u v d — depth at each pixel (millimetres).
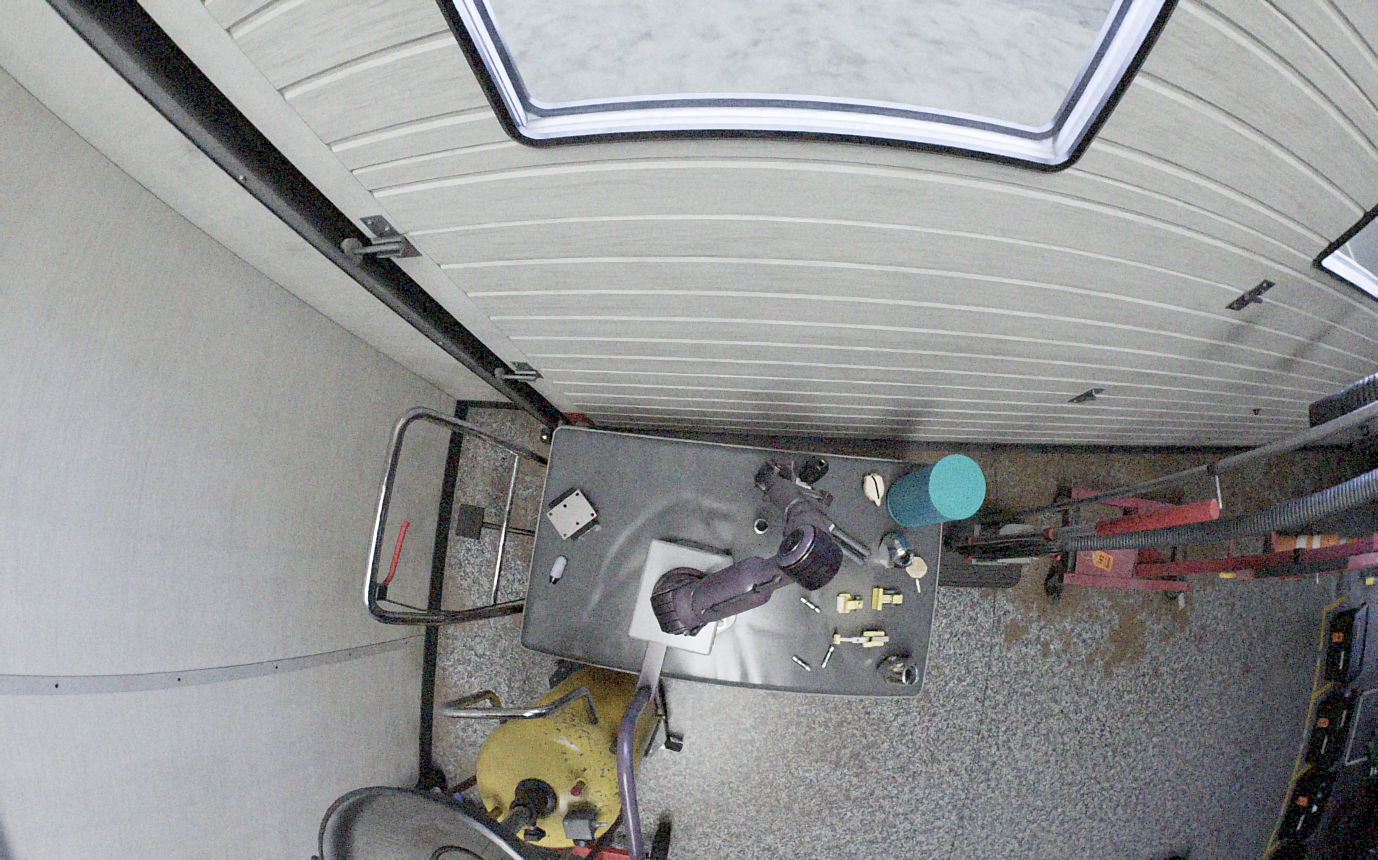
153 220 608
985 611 1403
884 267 659
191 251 713
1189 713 1004
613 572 1159
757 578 648
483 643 1647
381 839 501
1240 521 541
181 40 285
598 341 1036
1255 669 920
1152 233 423
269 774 795
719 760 1408
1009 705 1273
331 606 1147
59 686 351
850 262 664
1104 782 1040
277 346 984
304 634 1030
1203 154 276
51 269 409
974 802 1175
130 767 436
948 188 476
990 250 564
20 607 320
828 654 1012
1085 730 1153
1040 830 1050
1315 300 340
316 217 614
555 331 1004
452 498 1819
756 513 1149
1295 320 417
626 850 1241
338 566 1193
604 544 1182
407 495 1540
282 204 526
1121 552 1222
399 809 513
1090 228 462
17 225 325
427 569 1645
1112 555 1228
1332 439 936
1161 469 1377
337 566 1188
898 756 1304
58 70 268
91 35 194
